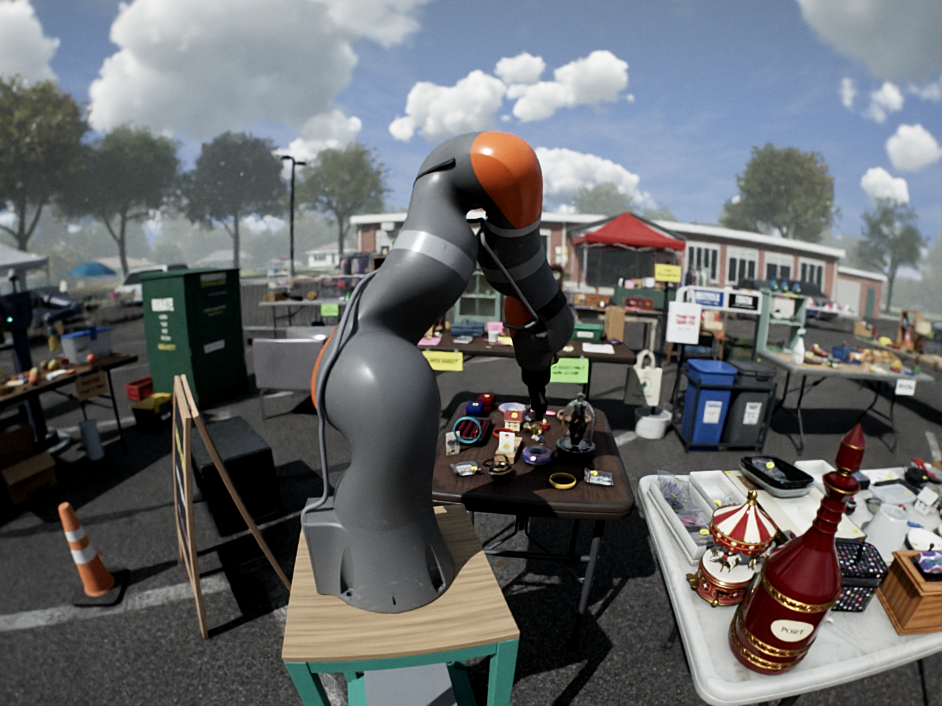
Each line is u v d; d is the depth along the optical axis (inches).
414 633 22.28
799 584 16.40
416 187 26.32
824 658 16.84
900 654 14.44
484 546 75.67
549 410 66.39
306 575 26.54
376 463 21.77
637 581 63.79
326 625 22.13
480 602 25.24
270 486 78.02
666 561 30.59
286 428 127.38
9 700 21.01
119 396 146.09
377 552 23.76
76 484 76.30
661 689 41.22
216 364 145.07
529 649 50.94
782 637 16.57
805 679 15.93
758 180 1118.17
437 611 24.30
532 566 69.74
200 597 44.70
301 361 126.74
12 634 30.45
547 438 55.75
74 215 744.12
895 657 14.49
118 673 33.95
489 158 23.78
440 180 25.76
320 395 22.14
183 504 48.87
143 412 113.23
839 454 16.20
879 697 27.75
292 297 251.58
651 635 51.25
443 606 24.78
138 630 42.63
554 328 34.54
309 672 19.76
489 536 78.84
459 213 25.60
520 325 36.27
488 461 49.14
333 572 24.74
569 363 107.88
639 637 51.23
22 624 33.15
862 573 19.06
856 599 19.44
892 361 105.98
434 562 26.24
